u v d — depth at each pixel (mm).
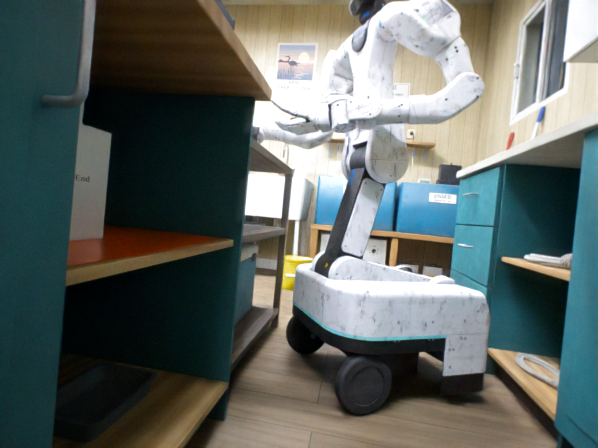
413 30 1056
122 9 578
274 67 3554
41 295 333
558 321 1435
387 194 2873
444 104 1049
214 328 989
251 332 1414
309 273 1291
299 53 3507
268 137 1459
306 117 1132
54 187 336
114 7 574
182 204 1005
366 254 2940
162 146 1016
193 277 1000
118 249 600
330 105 1155
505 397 1287
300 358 1456
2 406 302
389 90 1268
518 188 1460
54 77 324
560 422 919
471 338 1188
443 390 1158
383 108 1100
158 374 990
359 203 1249
